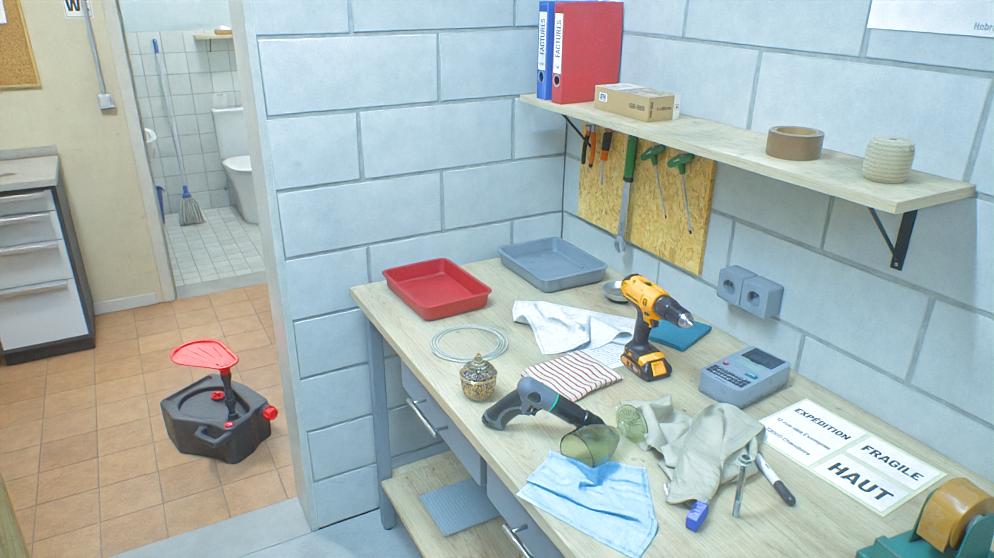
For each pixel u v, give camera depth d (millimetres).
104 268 3825
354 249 2089
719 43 1665
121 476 2650
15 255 3195
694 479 1269
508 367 1653
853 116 1397
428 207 2156
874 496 1249
